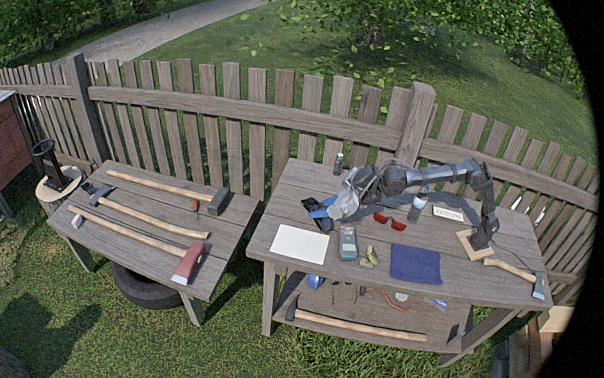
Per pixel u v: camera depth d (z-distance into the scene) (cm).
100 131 185.9
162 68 141.9
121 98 158.2
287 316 130.8
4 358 93.9
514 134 97.7
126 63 146.7
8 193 236.3
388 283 87.2
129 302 164.7
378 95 115.3
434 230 103.5
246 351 145.4
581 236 101.9
